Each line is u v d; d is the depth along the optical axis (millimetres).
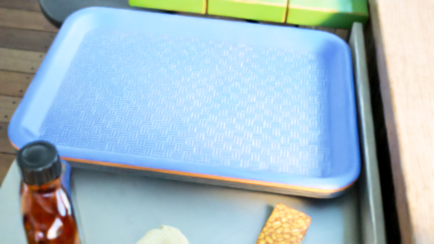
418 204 544
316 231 637
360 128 707
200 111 740
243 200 664
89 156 647
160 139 701
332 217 652
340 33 1244
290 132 720
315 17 885
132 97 754
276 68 812
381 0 805
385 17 774
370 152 660
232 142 703
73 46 816
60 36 808
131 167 648
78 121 717
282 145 703
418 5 800
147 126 716
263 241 607
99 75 783
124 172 656
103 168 657
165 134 707
